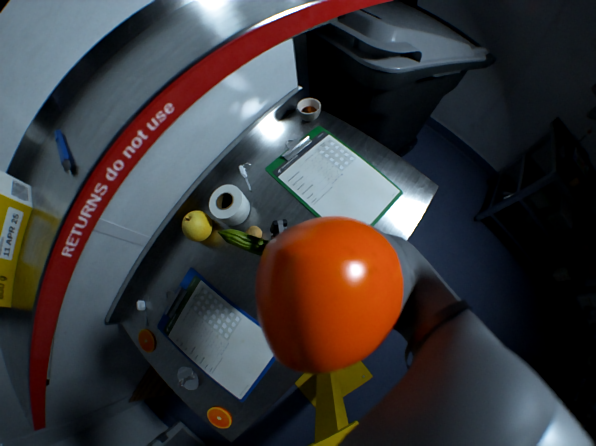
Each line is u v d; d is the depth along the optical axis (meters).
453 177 1.531
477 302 1.312
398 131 1.008
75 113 0.124
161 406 1.220
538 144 0.839
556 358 1.068
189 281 0.537
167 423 1.108
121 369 0.681
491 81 0.853
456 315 0.123
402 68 0.473
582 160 0.456
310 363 0.119
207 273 0.543
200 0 0.168
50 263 0.088
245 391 0.468
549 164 0.891
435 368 0.075
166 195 0.489
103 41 0.119
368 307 0.122
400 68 0.472
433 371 0.073
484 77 0.871
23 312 0.076
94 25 0.089
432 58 0.485
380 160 0.591
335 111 0.932
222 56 0.124
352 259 0.124
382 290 0.131
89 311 0.402
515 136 1.017
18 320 0.074
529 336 1.189
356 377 1.250
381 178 0.573
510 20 0.386
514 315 1.253
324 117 0.632
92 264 0.363
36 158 0.122
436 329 0.128
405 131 1.052
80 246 0.114
